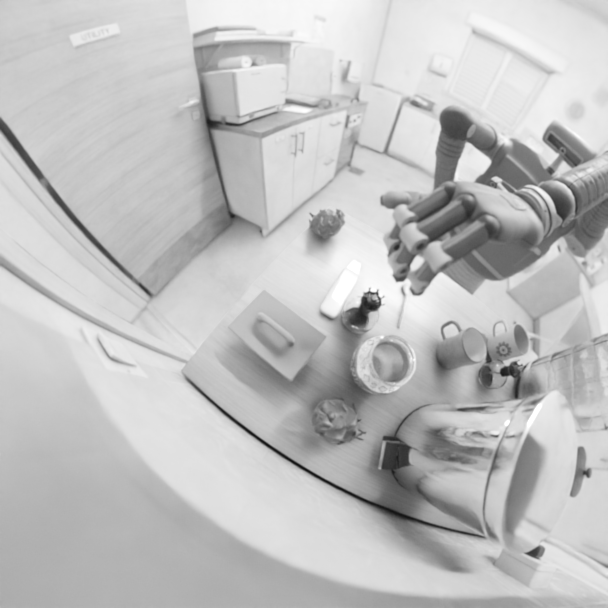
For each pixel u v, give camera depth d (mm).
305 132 1115
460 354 352
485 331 468
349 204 1958
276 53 864
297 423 364
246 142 949
